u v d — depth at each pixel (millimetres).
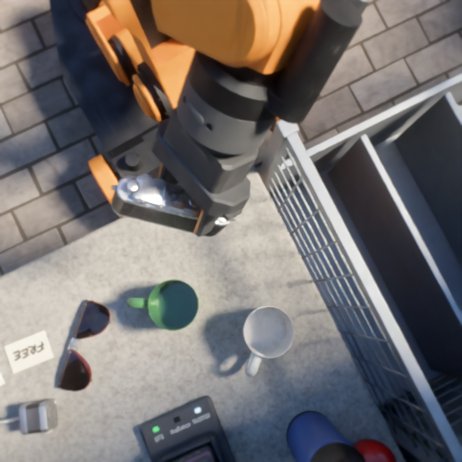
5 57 1769
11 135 1742
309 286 922
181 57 1100
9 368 887
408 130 1255
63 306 901
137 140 1553
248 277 919
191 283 914
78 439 879
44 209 1718
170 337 903
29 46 1776
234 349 905
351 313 1299
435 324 1125
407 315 1265
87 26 1614
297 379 903
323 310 918
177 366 898
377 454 827
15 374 886
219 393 896
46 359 888
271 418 894
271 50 408
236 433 889
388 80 1813
